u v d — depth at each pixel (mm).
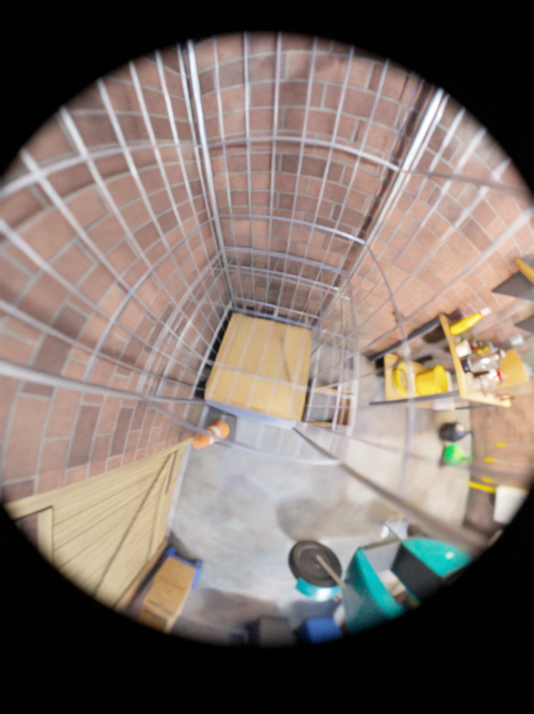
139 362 380
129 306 299
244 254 684
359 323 889
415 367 953
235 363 830
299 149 193
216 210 429
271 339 901
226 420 986
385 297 605
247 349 870
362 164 170
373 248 419
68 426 114
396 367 919
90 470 132
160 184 201
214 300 853
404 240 312
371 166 163
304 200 359
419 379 836
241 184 343
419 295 467
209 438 649
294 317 1090
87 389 154
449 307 387
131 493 264
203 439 593
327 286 670
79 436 136
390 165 121
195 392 868
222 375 797
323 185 266
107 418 238
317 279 702
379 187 207
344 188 266
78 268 123
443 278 310
